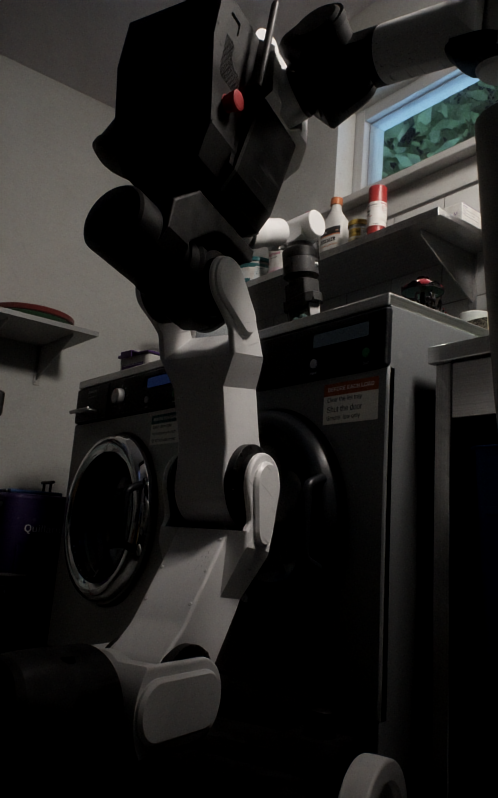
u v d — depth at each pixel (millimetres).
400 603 1331
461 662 1415
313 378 1541
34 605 2441
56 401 3163
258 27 2904
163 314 1214
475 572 1475
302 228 1782
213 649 1157
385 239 2089
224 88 1165
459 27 1066
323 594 1400
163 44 1203
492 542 1241
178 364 1256
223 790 1029
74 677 894
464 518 1474
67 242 3282
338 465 1454
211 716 1064
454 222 1959
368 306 1449
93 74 3274
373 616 1308
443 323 1508
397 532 1348
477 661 1446
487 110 595
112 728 919
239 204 1220
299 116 1268
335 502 1398
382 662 1285
